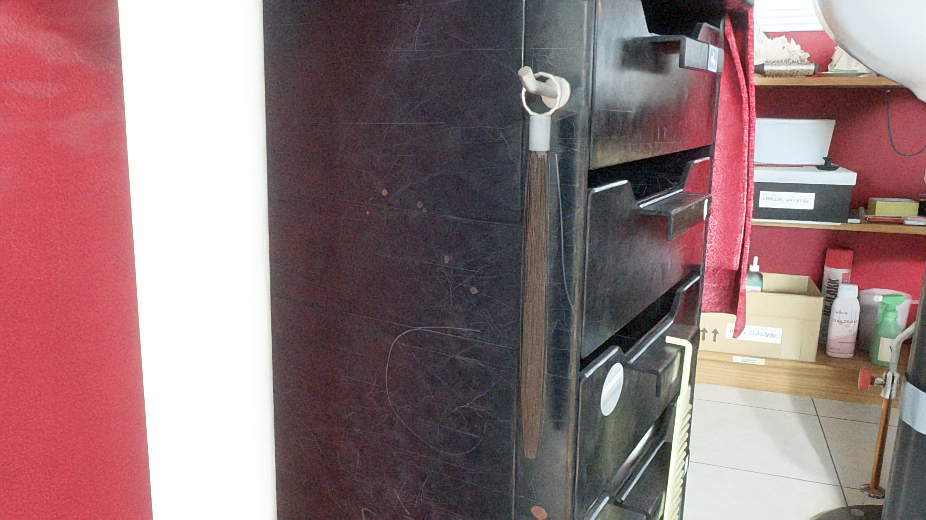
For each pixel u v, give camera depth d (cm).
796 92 180.1
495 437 44.2
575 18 36.2
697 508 124.8
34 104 43.3
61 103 45.1
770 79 157.6
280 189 50.4
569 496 42.4
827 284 179.0
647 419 56.5
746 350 173.8
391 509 50.6
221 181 27.6
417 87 42.2
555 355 40.8
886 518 104.6
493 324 42.8
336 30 44.7
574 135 37.5
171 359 28.6
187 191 27.2
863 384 125.4
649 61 45.5
